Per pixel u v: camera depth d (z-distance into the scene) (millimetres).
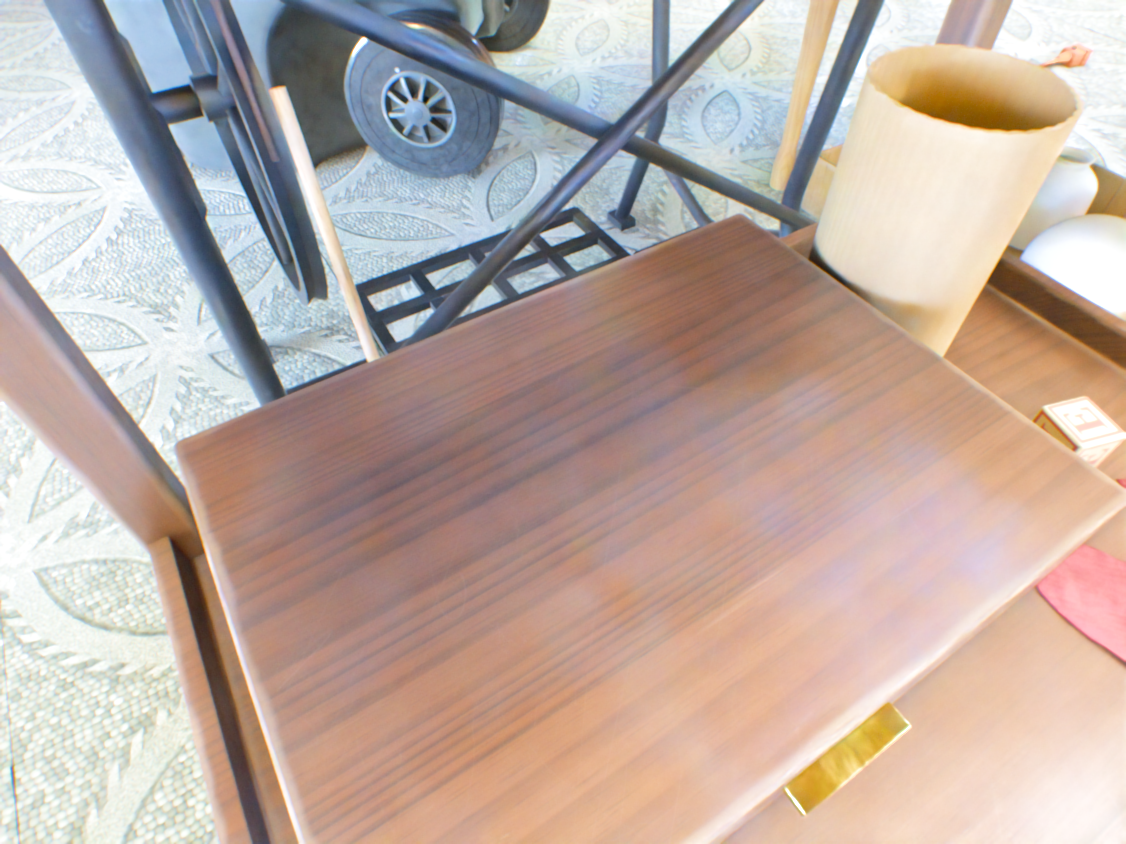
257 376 506
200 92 474
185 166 422
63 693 608
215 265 420
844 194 404
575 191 488
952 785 324
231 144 628
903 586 288
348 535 305
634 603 284
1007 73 391
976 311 546
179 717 594
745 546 301
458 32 993
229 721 334
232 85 360
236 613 281
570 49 1512
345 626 278
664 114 874
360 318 612
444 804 236
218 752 309
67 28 296
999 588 287
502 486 322
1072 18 1631
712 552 299
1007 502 315
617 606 283
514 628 277
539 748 248
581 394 360
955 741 337
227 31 348
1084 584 389
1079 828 312
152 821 543
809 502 316
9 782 559
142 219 1092
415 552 300
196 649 340
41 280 992
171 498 367
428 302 794
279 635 275
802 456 333
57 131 1285
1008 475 325
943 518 310
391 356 379
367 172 1178
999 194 353
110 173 1184
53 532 716
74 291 975
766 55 1489
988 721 343
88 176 1179
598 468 329
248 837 288
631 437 341
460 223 1077
